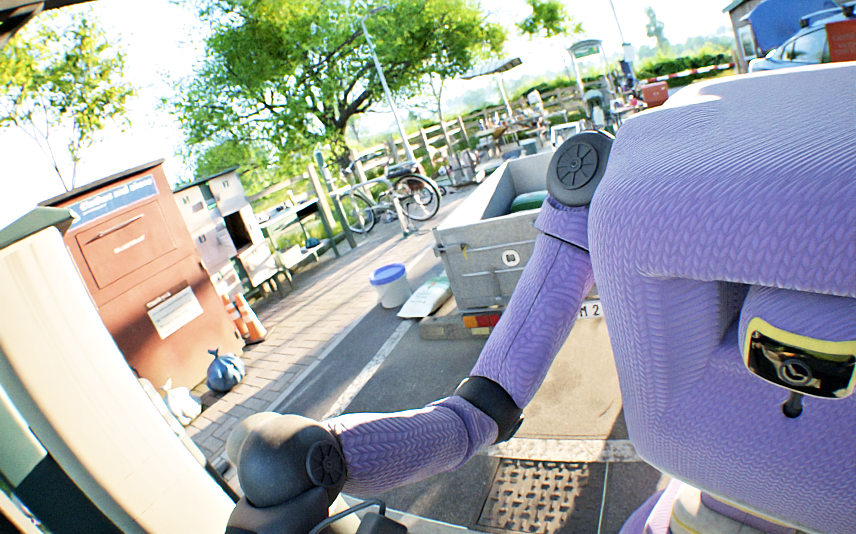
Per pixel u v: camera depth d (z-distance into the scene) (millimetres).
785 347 157
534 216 1441
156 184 2480
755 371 184
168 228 2550
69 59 2911
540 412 1427
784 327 161
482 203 2235
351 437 227
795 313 158
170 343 2422
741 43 6612
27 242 370
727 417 259
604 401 1335
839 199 122
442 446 301
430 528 1073
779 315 167
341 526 530
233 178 3742
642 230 239
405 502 1213
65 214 424
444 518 1097
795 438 198
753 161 177
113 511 398
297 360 2599
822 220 131
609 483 989
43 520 529
